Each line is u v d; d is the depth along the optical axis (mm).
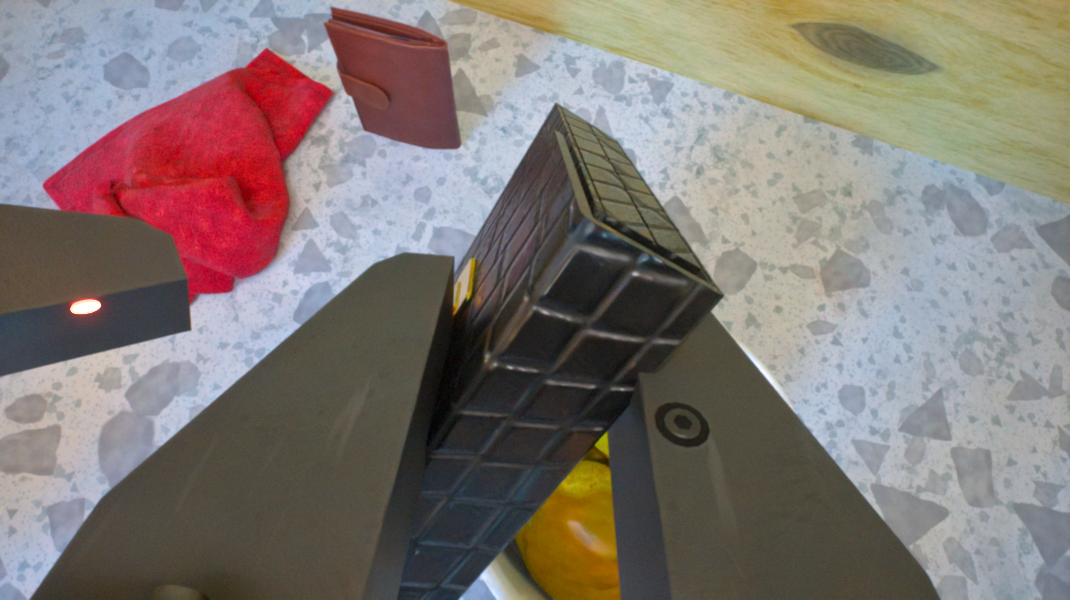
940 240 495
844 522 73
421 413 88
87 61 496
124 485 66
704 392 88
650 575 72
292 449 73
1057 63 394
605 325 85
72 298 94
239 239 415
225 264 417
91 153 465
